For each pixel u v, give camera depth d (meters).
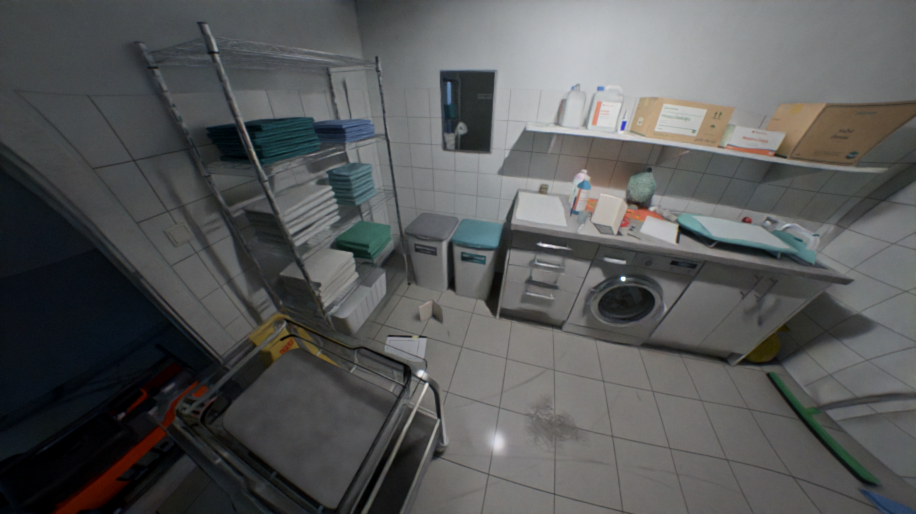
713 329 1.324
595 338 1.685
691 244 1.146
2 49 0.459
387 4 1.372
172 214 0.788
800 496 0.872
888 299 1.008
